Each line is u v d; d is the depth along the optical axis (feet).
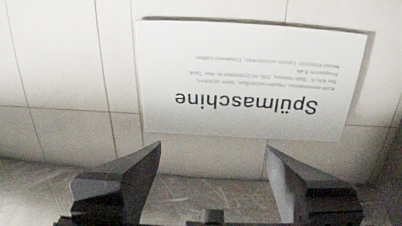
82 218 0.524
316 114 1.521
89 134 1.712
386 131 1.575
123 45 1.419
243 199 1.665
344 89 1.437
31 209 1.526
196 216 1.563
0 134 1.772
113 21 1.359
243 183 1.766
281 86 1.453
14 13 1.347
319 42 1.325
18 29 1.393
